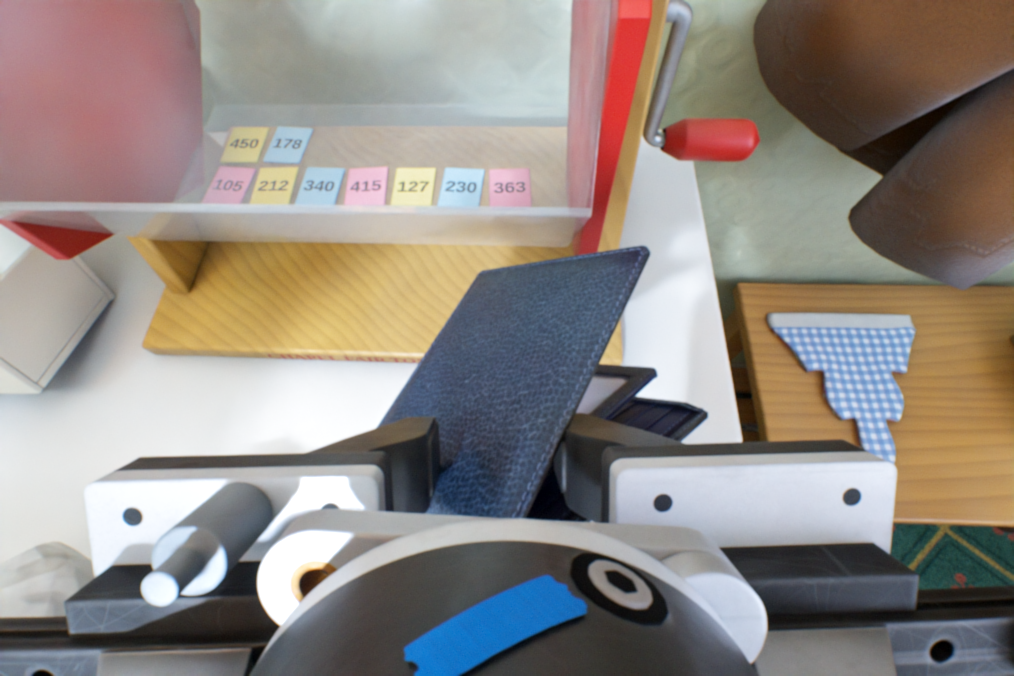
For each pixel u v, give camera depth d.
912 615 0.066
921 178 0.294
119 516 0.070
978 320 0.611
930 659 0.065
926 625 0.064
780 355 0.602
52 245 0.215
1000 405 0.564
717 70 0.392
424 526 0.055
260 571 0.053
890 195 0.313
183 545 0.058
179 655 0.062
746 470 0.072
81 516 0.281
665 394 0.298
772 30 0.300
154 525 0.071
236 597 0.064
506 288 0.195
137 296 0.345
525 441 0.132
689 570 0.051
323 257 0.334
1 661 0.062
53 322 0.298
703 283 0.331
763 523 0.073
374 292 0.320
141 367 0.320
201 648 0.062
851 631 0.064
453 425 0.157
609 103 0.133
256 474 0.071
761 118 0.433
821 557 0.070
